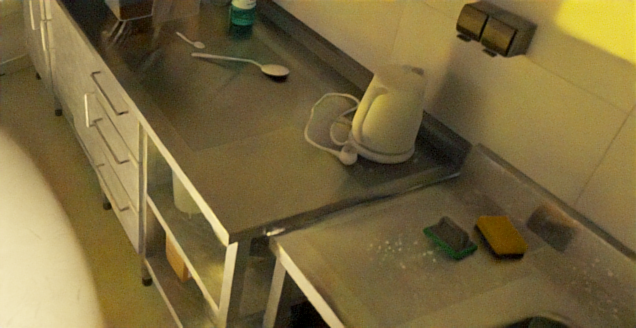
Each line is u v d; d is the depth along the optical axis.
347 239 1.426
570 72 1.284
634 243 1.240
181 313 2.073
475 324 1.234
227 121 1.760
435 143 1.634
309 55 2.036
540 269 1.337
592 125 1.266
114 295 2.347
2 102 3.432
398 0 1.689
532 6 1.329
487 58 1.465
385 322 1.245
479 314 1.252
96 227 2.637
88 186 2.848
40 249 2.548
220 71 1.977
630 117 1.193
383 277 1.335
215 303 1.698
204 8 2.344
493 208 1.488
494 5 1.407
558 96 1.320
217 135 1.710
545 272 1.330
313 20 2.068
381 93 1.484
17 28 3.552
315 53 2.041
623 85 1.191
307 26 2.096
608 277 1.277
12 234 2.622
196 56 2.059
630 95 1.184
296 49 2.071
